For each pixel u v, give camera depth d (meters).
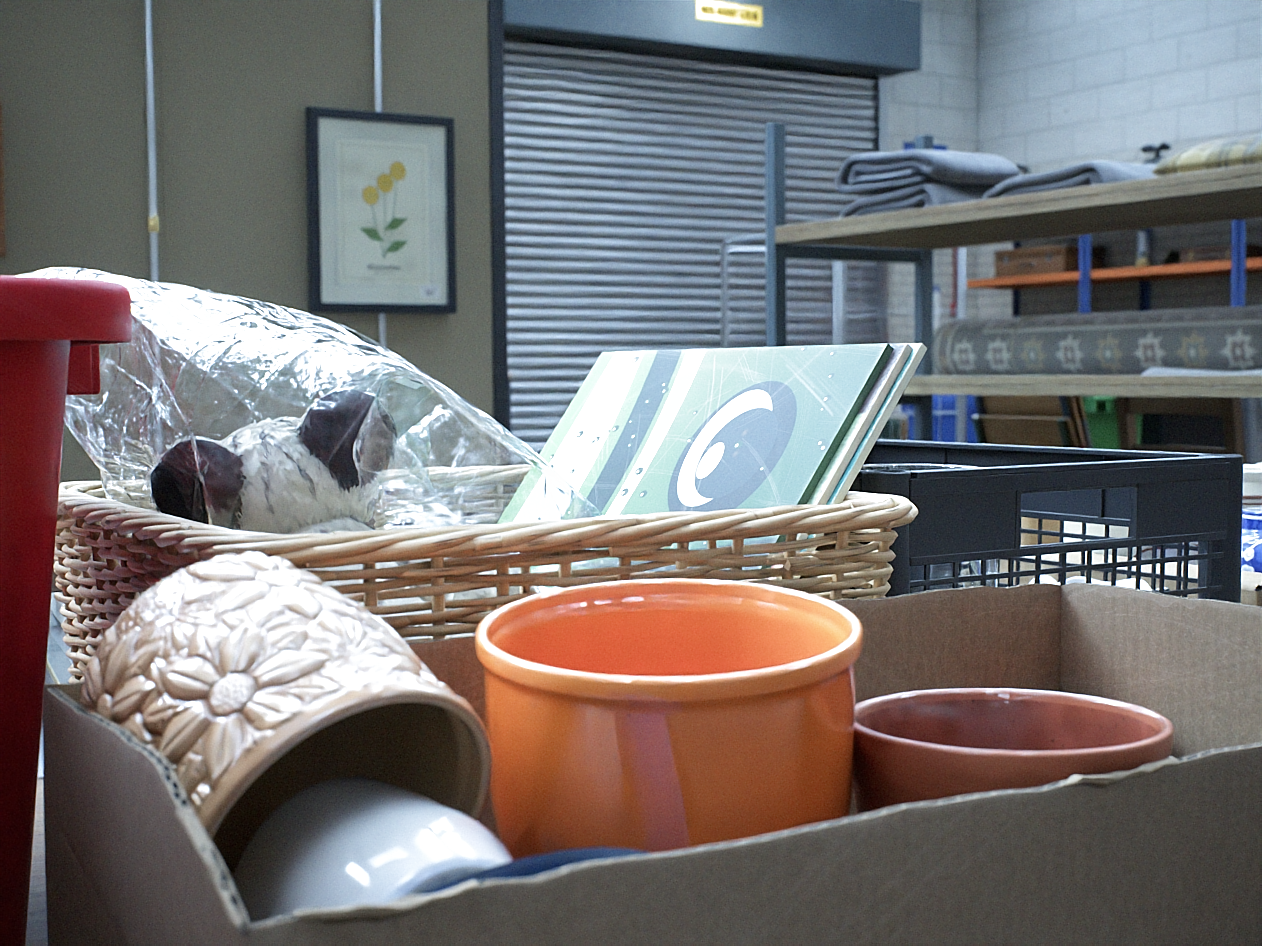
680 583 0.667
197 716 0.507
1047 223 3.988
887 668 0.798
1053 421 4.631
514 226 10.394
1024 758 0.566
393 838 0.494
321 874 0.491
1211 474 1.049
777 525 0.796
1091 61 11.453
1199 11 10.678
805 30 11.024
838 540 0.830
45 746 0.590
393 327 3.982
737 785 0.549
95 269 3.618
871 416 0.908
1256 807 0.605
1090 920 0.564
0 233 3.484
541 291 10.509
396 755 0.592
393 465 3.997
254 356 3.809
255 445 0.839
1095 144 11.450
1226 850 0.598
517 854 0.582
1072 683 0.849
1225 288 10.587
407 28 3.967
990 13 12.253
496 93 4.091
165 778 0.463
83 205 3.599
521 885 0.451
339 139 3.864
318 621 0.535
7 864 0.679
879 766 0.597
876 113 11.830
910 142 12.078
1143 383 3.478
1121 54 11.230
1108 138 11.351
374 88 3.931
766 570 0.809
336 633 0.532
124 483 1.061
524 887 0.452
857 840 0.509
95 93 3.602
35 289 0.634
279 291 3.833
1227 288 10.575
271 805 0.600
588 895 0.462
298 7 3.827
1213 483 1.052
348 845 0.495
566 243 10.587
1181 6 10.796
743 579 0.798
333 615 0.542
